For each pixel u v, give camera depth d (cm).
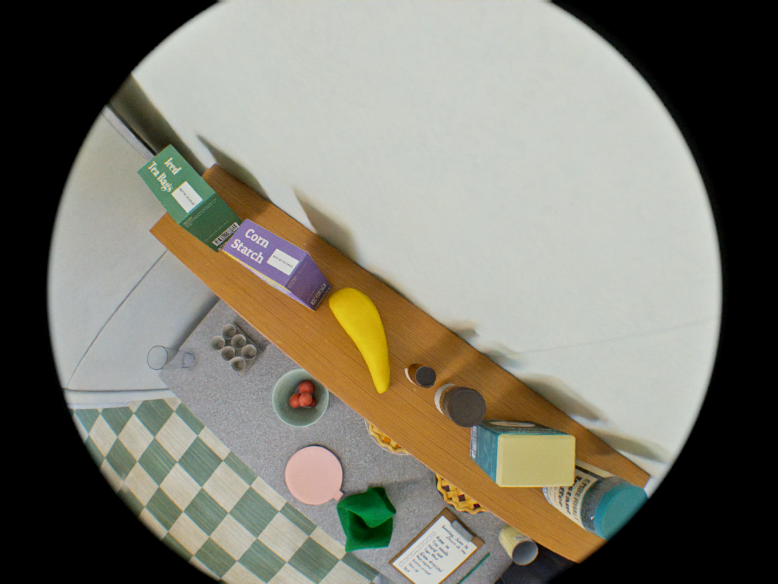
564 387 33.9
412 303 48.2
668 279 12.1
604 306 17.0
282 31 14.6
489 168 14.4
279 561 150.0
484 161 14.2
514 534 73.1
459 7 8.6
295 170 31.9
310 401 84.5
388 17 10.5
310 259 35.5
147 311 77.8
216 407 89.2
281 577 147.0
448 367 44.9
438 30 9.9
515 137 11.9
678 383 17.3
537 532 38.2
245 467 164.9
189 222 40.8
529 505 39.4
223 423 87.9
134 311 73.6
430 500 81.9
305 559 150.7
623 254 13.0
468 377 44.5
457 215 19.6
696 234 9.3
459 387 35.5
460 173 16.1
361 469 84.5
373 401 43.7
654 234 10.9
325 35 13.2
